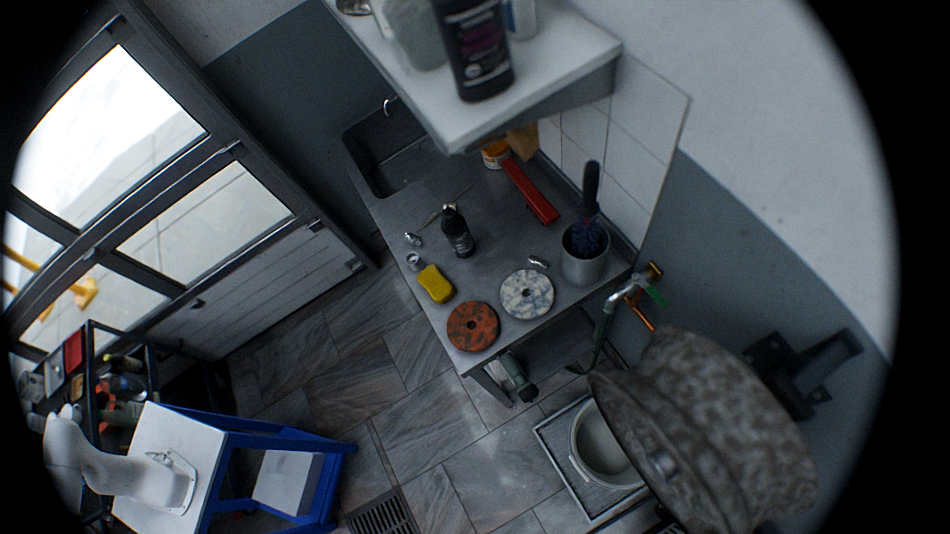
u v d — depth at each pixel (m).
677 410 0.522
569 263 0.881
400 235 1.175
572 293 0.966
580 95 0.611
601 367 1.699
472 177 1.197
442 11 0.439
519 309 0.956
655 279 0.883
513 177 1.091
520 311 0.953
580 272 0.891
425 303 1.058
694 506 0.602
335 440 1.864
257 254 1.756
